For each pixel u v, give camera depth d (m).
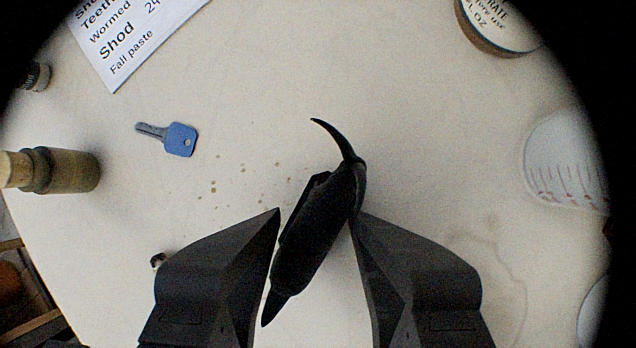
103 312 0.227
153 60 0.188
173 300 0.076
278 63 0.180
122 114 0.197
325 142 0.185
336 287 0.201
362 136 0.182
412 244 0.090
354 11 0.169
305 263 0.128
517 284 0.187
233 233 0.104
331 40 0.174
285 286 0.130
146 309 0.221
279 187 0.194
